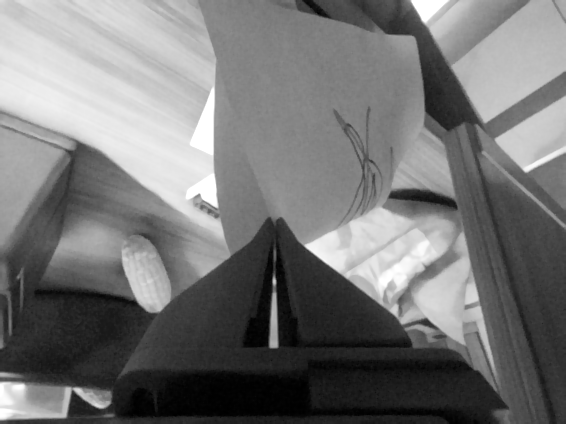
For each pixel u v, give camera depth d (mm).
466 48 957
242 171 154
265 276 89
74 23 210
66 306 500
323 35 175
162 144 287
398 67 247
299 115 150
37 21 209
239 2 127
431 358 56
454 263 396
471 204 230
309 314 67
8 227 218
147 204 354
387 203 332
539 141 1228
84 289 524
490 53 969
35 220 236
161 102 254
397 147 250
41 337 463
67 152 270
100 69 234
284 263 91
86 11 204
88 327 490
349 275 459
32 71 236
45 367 439
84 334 482
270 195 125
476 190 231
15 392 533
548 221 299
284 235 112
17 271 244
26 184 238
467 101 607
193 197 344
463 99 616
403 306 442
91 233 398
